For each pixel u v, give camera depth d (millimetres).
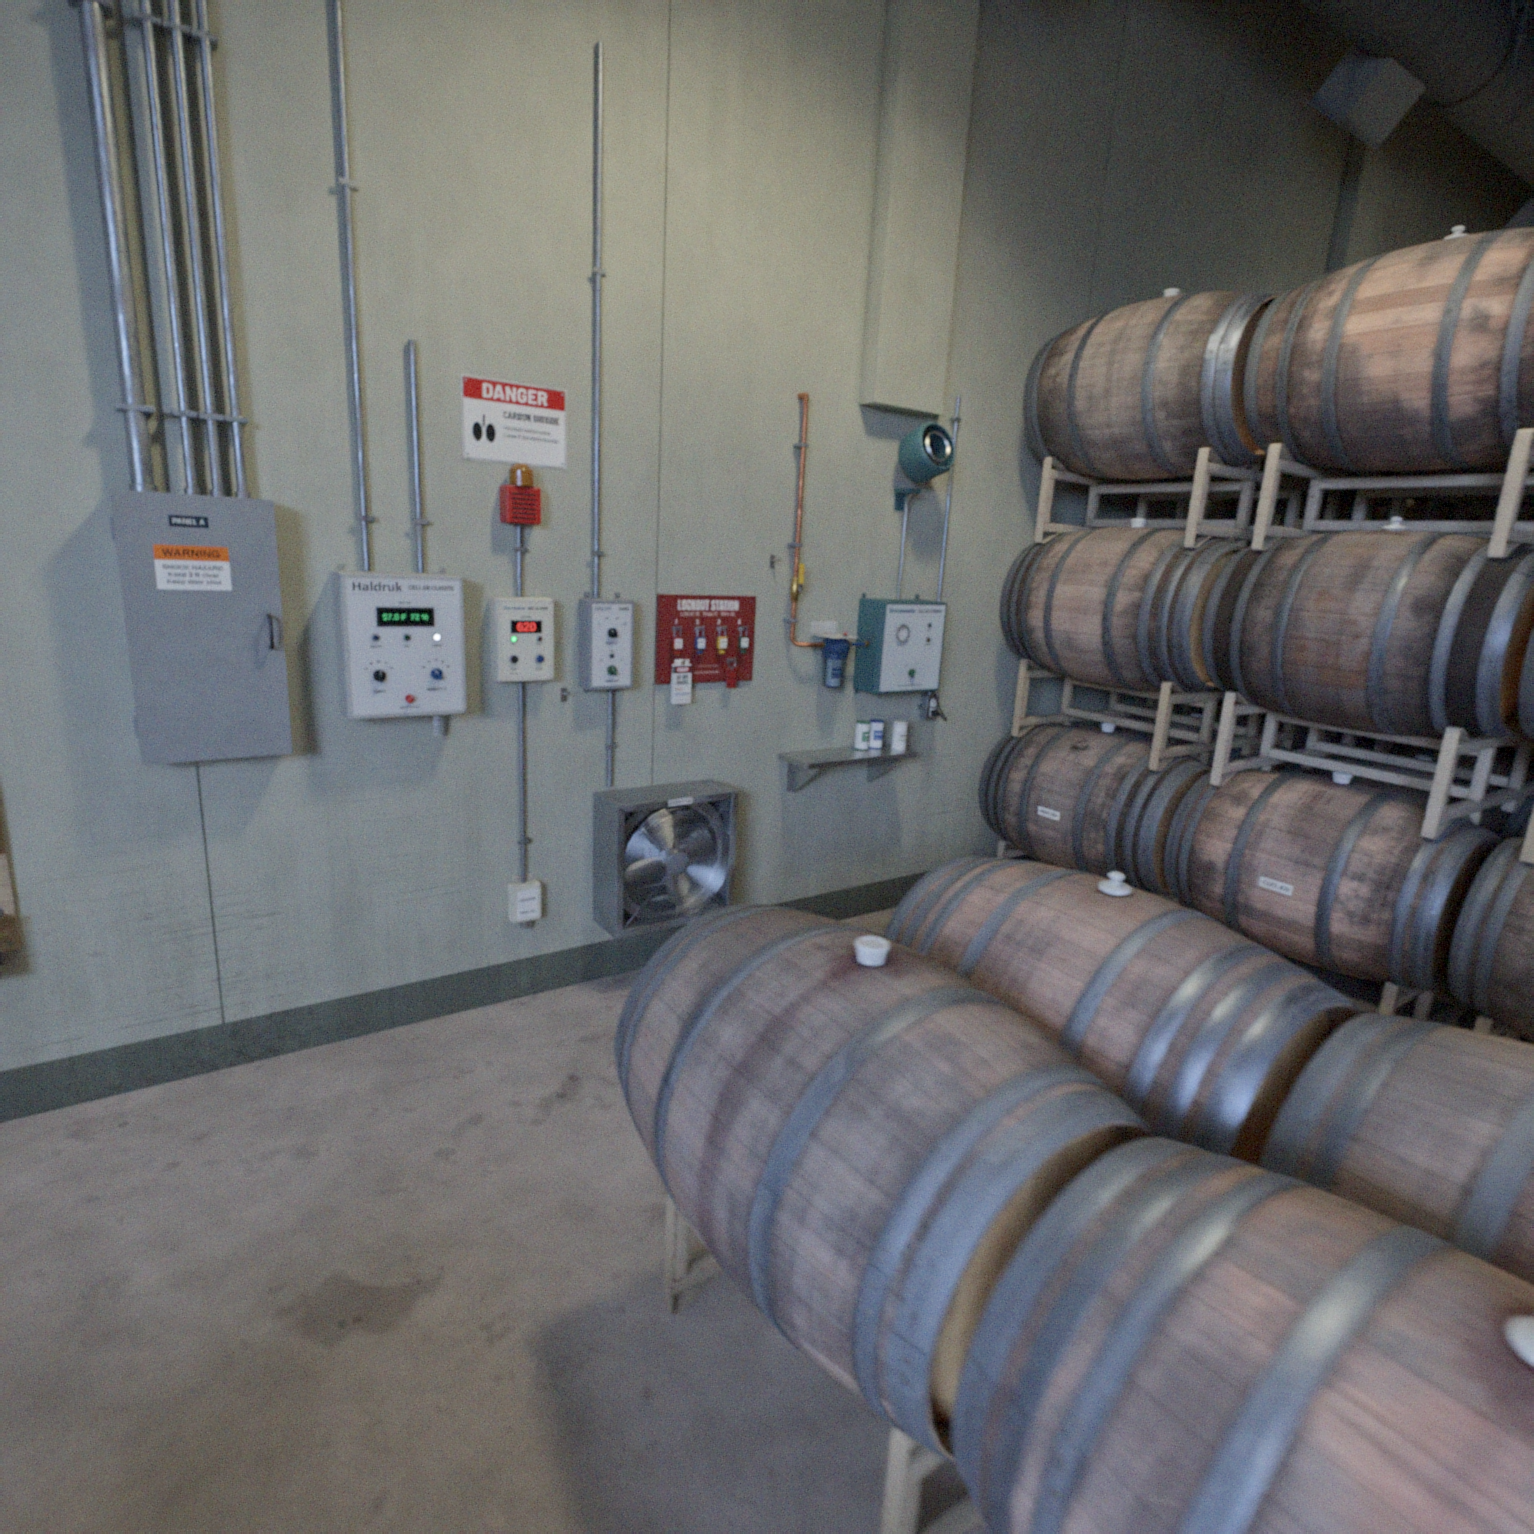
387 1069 2947
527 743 3235
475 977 3327
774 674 3791
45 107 2170
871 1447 1787
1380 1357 897
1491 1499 784
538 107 2785
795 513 3667
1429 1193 1366
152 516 2365
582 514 3159
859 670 3997
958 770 4589
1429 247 2828
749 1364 1954
